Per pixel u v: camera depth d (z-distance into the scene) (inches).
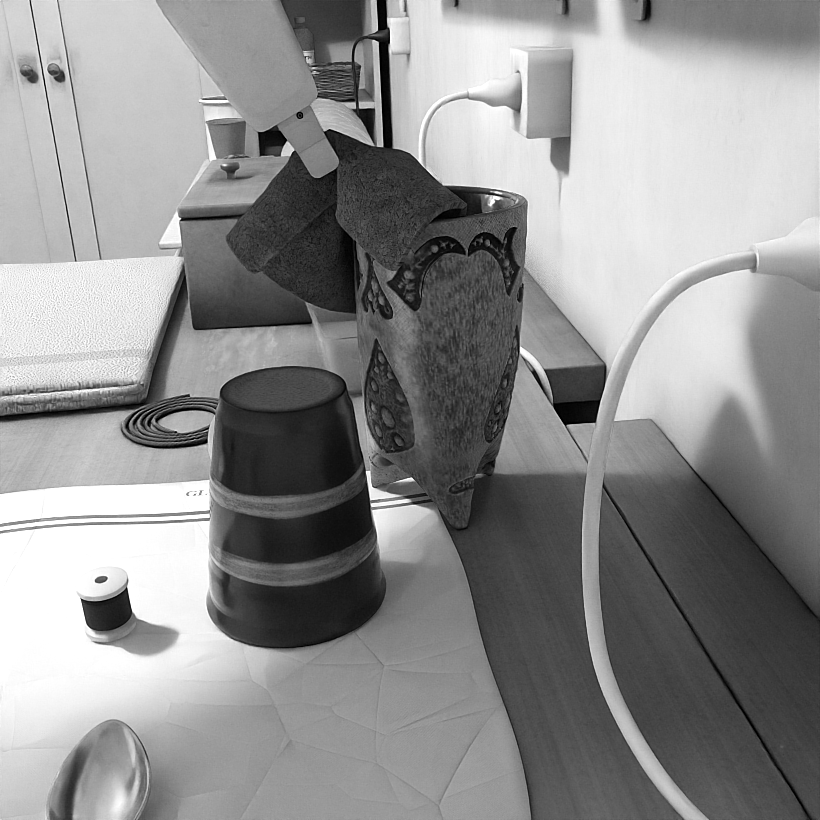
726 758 16.79
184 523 24.89
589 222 35.29
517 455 27.93
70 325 38.04
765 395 22.18
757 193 21.82
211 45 17.02
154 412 31.38
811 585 20.69
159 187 112.23
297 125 20.44
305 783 16.55
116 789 16.17
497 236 21.69
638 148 29.46
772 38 20.59
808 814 15.67
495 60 50.17
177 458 28.52
